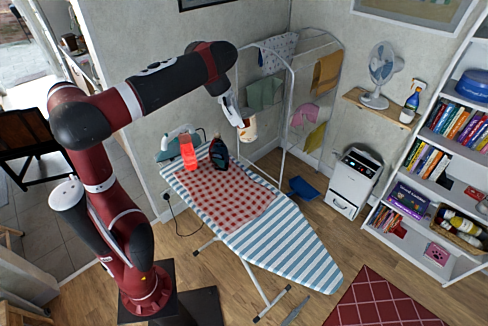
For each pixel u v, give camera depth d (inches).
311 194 89.14
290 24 74.30
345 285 65.22
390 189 69.71
